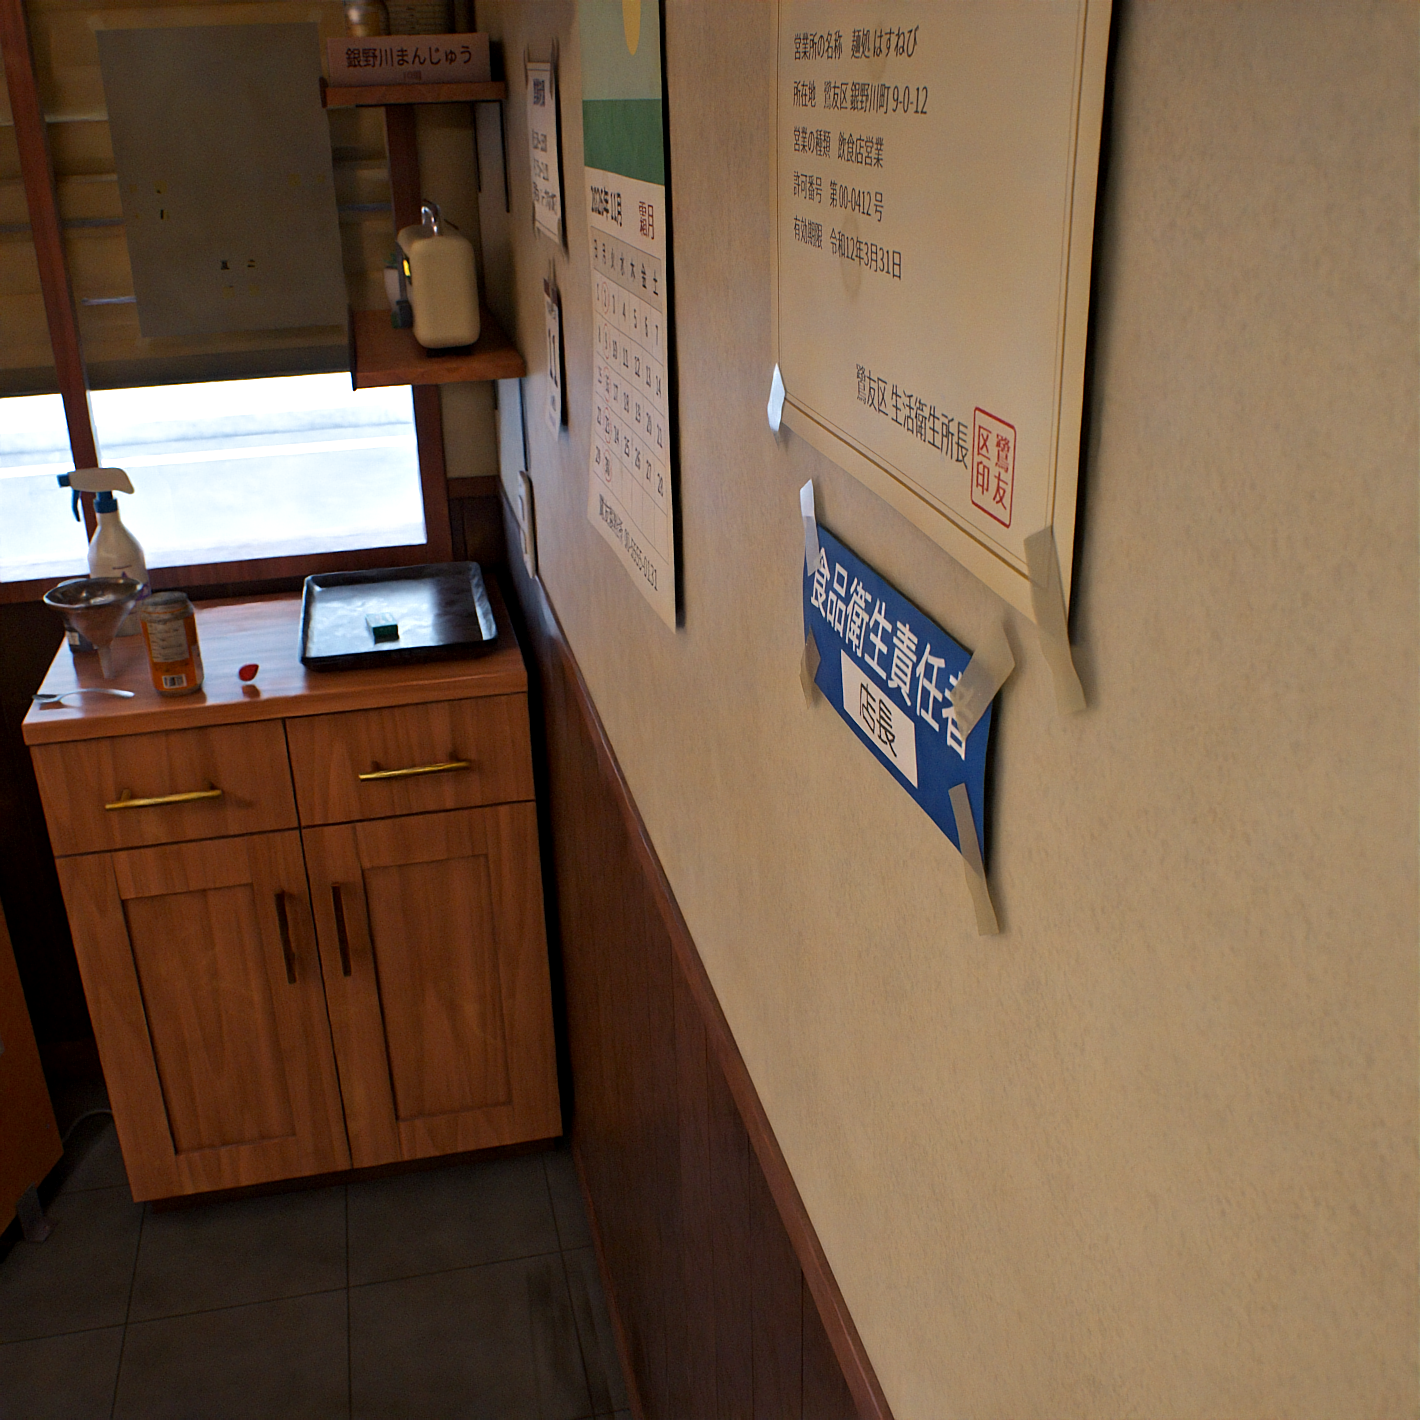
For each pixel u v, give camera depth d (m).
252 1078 2.098
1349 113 0.265
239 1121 2.120
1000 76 0.394
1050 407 0.388
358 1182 2.266
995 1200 0.508
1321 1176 0.312
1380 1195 0.292
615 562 1.206
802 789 0.704
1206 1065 0.356
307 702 1.891
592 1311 2.017
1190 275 0.324
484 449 2.272
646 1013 1.324
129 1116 2.068
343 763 1.944
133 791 1.893
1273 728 0.313
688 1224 1.219
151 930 1.979
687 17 0.757
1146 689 0.366
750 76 0.653
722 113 0.709
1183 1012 0.365
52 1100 2.463
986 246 0.415
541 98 1.307
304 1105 2.125
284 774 1.931
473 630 2.047
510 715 1.972
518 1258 2.112
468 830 2.021
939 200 0.441
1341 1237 0.307
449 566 2.280
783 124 0.594
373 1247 2.137
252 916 2.005
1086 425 0.381
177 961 2.005
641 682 1.143
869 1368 0.692
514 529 2.051
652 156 0.861
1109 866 0.396
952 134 0.427
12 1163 2.122
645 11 0.838
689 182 0.794
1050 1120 0.454
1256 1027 0.332
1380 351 0.265
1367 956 0.289
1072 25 0.353
